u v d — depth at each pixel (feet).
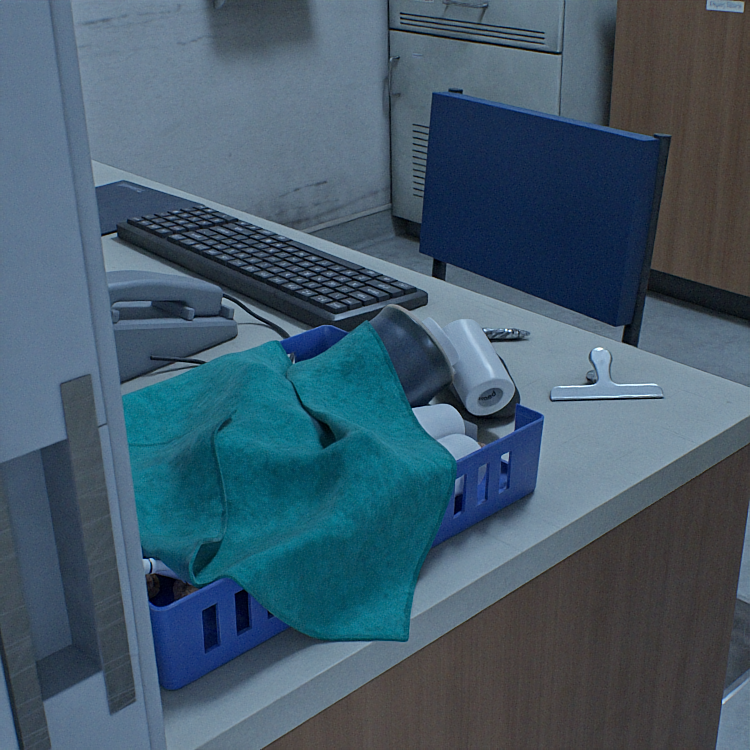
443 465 2.647
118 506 1.326
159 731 1.499
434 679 2.633
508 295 10.832
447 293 4.204
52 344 1.203
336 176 11.663
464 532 2.798
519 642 2.834
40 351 1.196
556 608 2.904
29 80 1.099
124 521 1.355
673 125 9.855
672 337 9.884
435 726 2.694
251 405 2.807
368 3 11.263
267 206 11.181
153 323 3.612
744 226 9.651
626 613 3.166
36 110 1.113
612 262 4.906
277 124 10.962
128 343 3.555
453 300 4.142
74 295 1.203
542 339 3.817
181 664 2.280
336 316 3.865
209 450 2.645
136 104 9.880
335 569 2.467
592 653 3.104
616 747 3.377
